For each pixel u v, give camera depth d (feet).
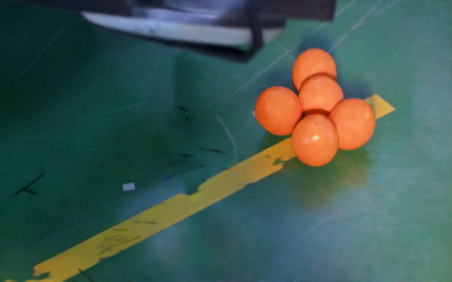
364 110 6.069
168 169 6.185
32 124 6.504
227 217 5.903
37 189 6.112
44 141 6.393
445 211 5.868
